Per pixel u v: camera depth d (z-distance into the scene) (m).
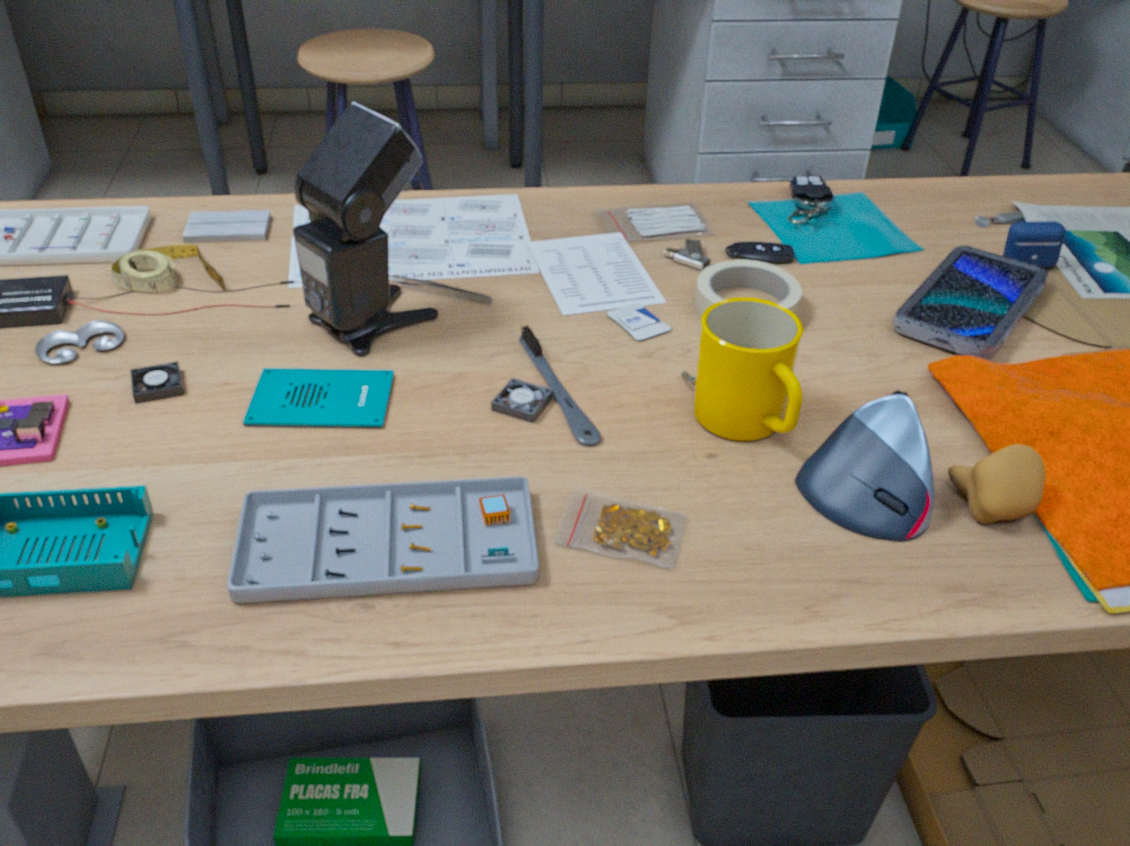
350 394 0.894
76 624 0.695
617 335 0.985
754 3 2.251
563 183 2.962
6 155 2.648
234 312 1.000
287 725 1.439
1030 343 0.993
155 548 0.752
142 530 0.753
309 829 1.332
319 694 0.670
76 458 0.827
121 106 3.255
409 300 1.025
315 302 0.931
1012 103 2.974
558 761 1.486
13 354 0.936
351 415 0.871
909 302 1.005
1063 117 3.334
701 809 1.338
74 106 3.239
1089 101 3.197
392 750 1.490
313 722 1.447
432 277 1.060
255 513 0.778
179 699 0.658
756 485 0.822
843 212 1.194
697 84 2.416
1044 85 3.431
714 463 0.842
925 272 1.094
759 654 0.695
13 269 1.052
